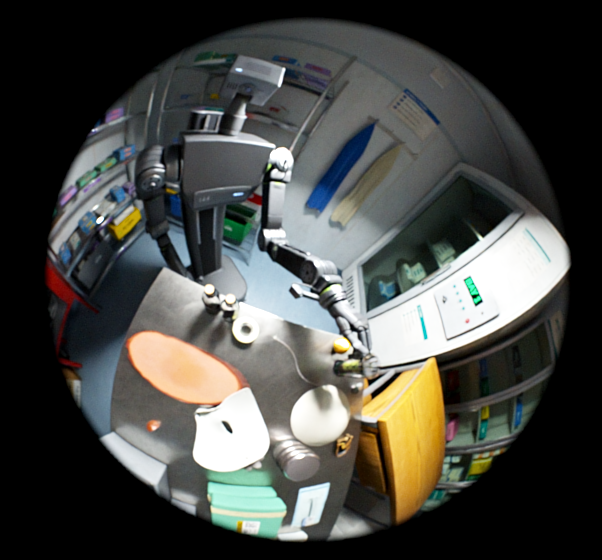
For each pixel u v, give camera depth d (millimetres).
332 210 1289
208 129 233
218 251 809
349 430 258
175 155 161
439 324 590
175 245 1078
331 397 280
